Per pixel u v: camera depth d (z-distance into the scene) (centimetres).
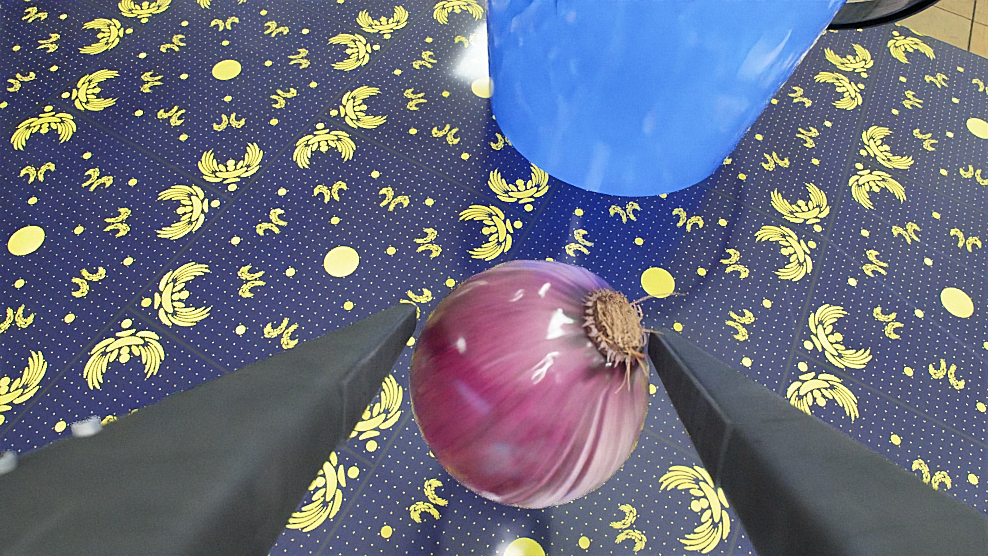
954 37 194.3
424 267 35.6
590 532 28.6
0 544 5.1
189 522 5.8
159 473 6.5
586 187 39.1
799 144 42.7
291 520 28.1
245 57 44.1
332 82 43.2
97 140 39.3
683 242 37.7
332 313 33.8
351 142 40.4
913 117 45.0
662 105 30.4
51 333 32.1
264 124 40.8
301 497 8.6
